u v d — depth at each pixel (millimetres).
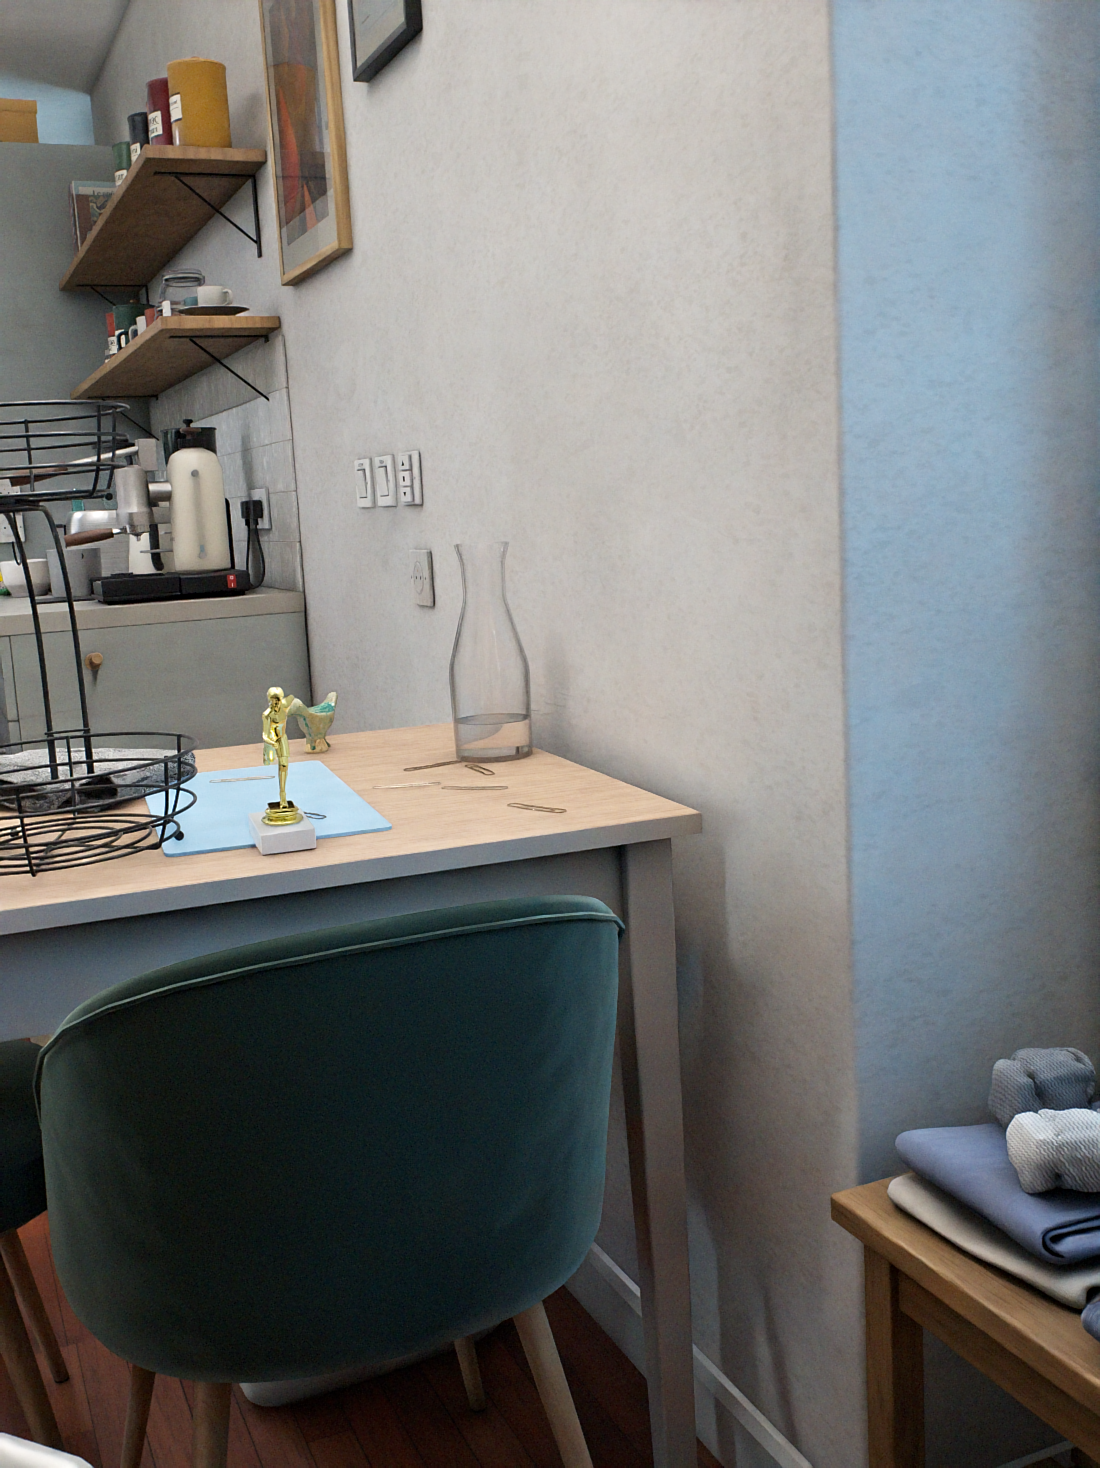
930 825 1308
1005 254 1264
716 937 1515
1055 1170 1111
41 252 4231
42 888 1268
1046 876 1370
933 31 1208
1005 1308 1084
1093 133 1286
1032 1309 1080
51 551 3220
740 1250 1544
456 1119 1136
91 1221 1159
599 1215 1332
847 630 1248
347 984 1062
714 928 1517
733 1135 1530
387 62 2130
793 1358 1466
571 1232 1262
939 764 1304
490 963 1110
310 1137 1092
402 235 2160
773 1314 1494
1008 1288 1110
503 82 1766
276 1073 1069
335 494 2649
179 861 1340
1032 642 1329
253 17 2800
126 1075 1081
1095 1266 1095
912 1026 1328
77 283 4119
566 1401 1346
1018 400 1289
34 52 4362
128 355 3201
